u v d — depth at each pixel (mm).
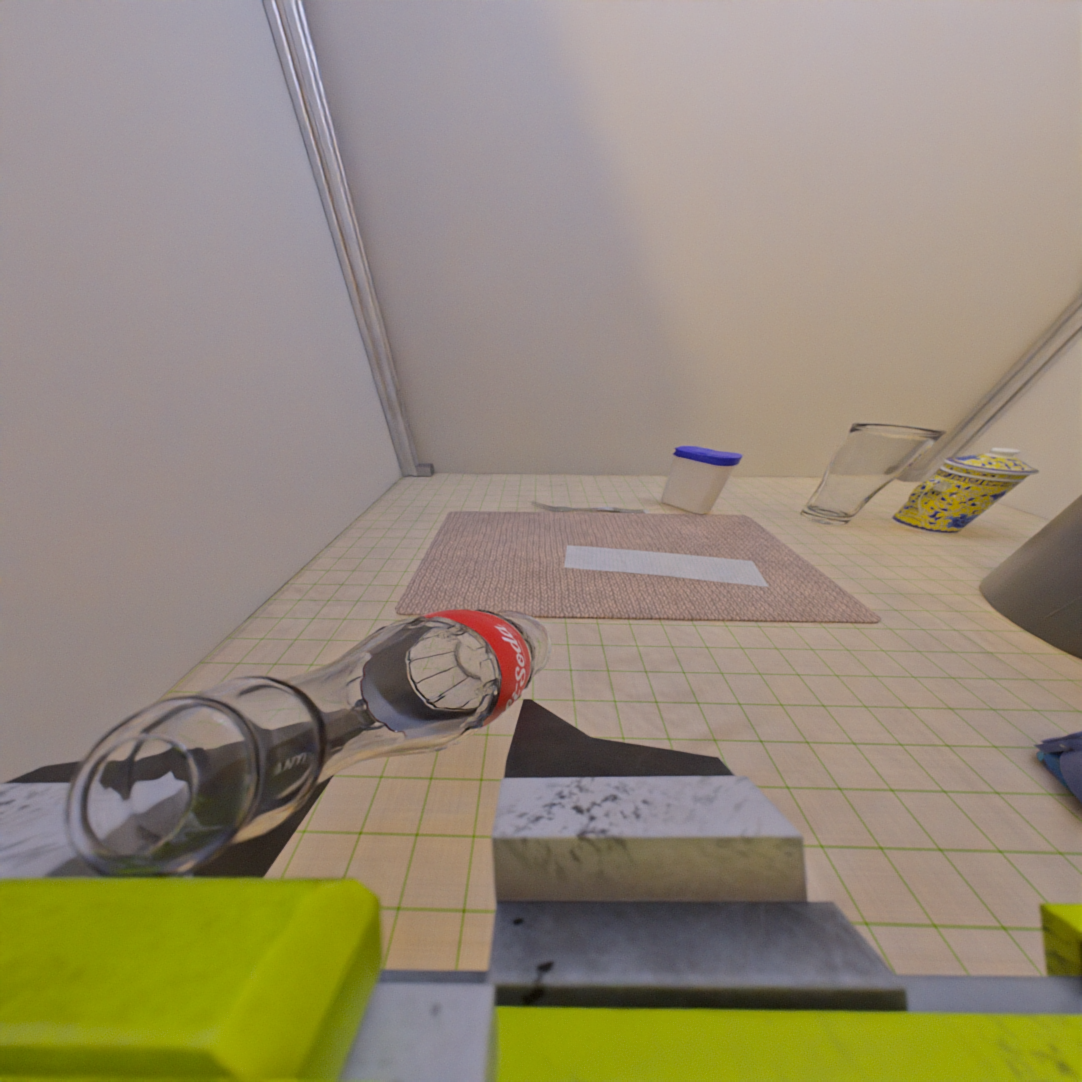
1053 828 183
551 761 60
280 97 348
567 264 474
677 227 445
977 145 391
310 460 409
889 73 358
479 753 216
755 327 523
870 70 357
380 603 345
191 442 267
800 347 540
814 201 426
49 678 191
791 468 695
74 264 197
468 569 394
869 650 293
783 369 564
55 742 194
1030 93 365
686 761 58
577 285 491
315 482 420
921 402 596
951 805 192
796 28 341
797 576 385
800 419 623
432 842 177
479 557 418
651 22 340
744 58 354
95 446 209
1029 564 319
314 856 172
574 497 602
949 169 405
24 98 177
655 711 242
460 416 633
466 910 155
